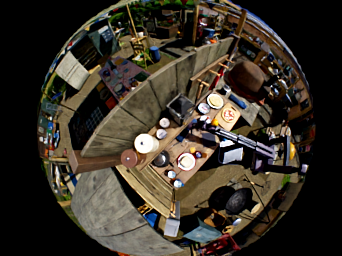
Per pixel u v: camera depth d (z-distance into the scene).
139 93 0.260
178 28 2.545
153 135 0.540
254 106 1.110
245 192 1.267
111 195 0.327
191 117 0.560
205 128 0.673
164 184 0.841
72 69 1.487
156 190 0.636
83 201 0.320
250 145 0.619
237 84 1.091
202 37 2.306
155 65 2.368
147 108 0.358
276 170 0.481
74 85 1.996
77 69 1.747
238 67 0.980
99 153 0.286
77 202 0.313
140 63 2.437
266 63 1.277
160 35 2.905
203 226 1.021
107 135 0.268
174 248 0.156
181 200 1.520
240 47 2.758
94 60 2.956
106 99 1.645
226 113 0.977
